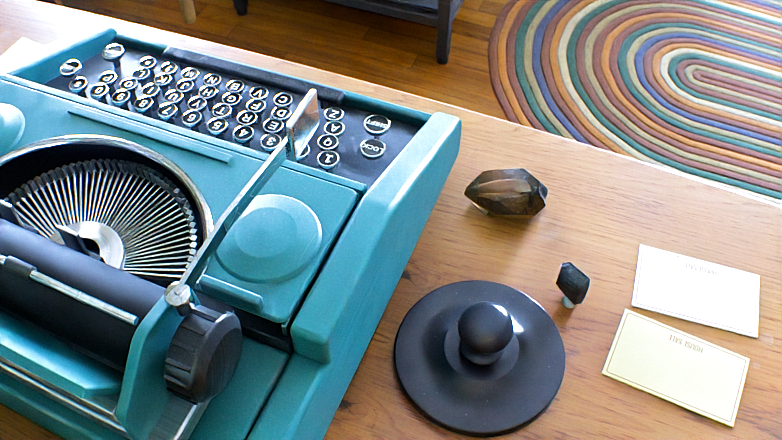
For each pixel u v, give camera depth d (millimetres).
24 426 420
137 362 297
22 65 495
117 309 305
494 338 405
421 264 491
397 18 1873
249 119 468
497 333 406
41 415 359
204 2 1940
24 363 282
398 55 1781
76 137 428
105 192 438
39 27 666
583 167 541
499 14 1873
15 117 440
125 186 435
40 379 312
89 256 362
